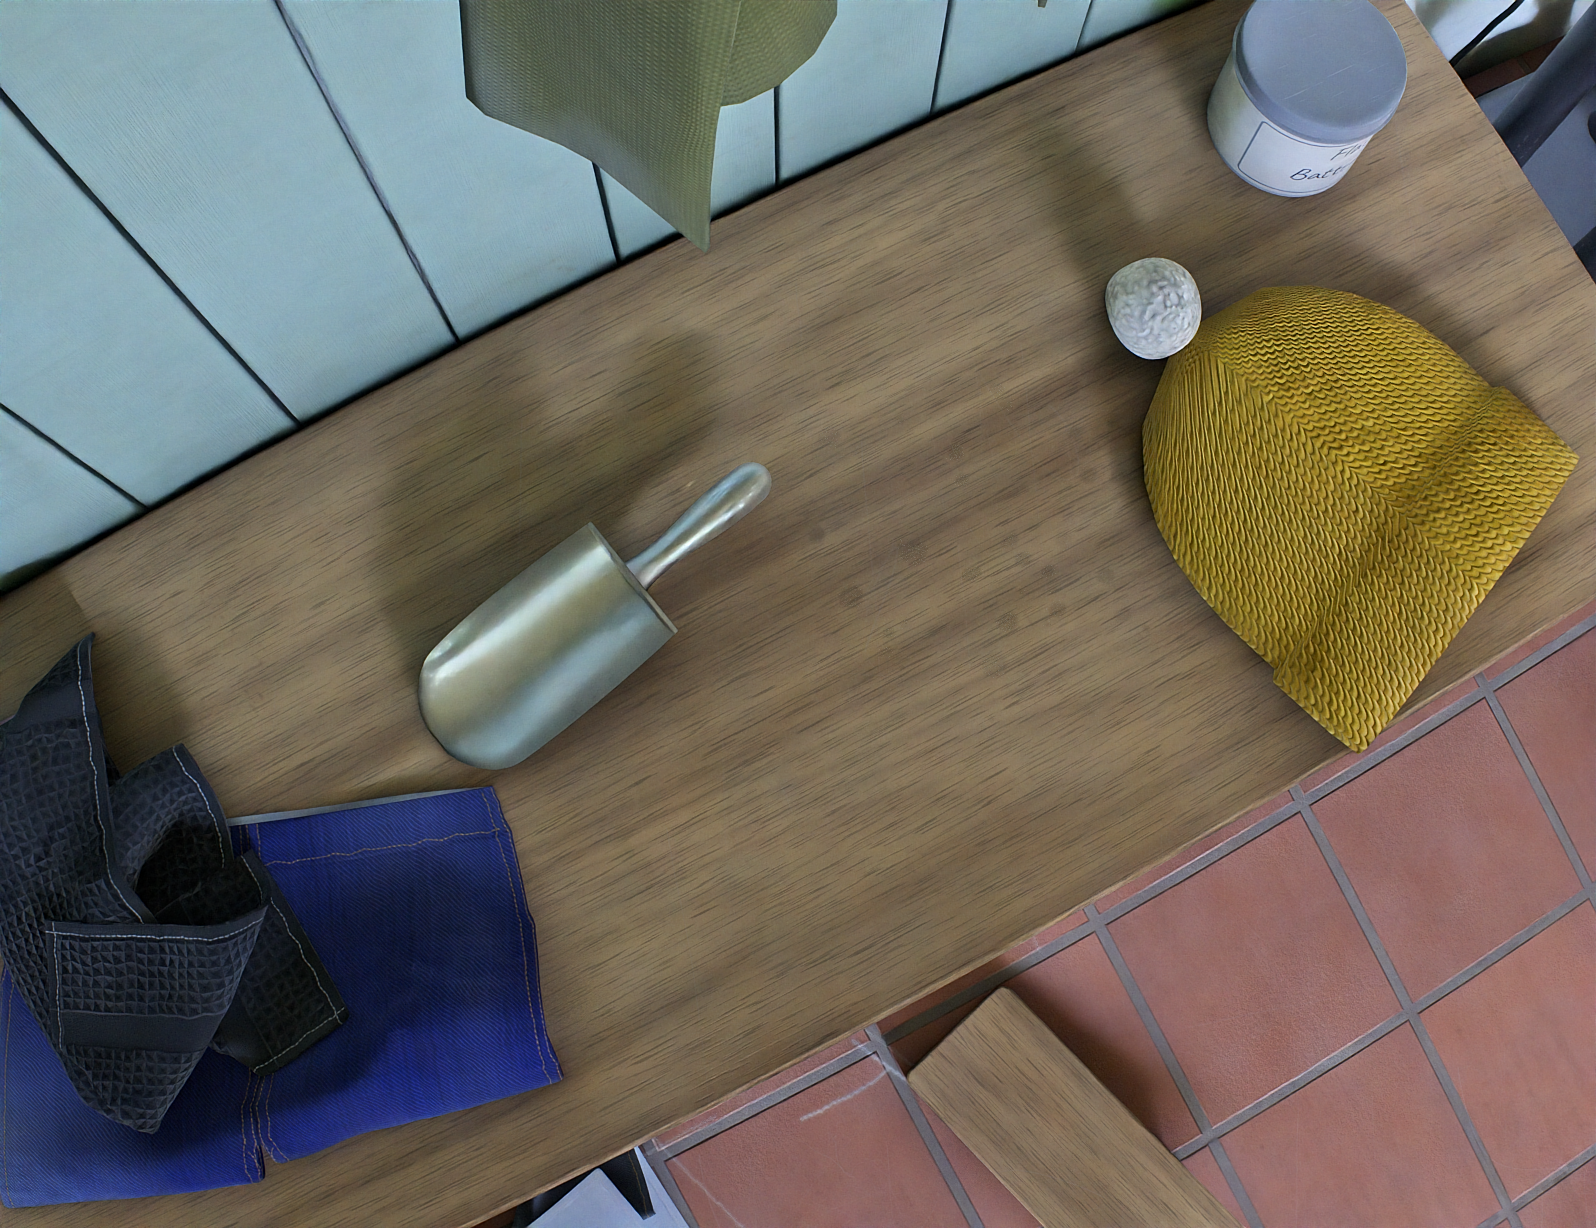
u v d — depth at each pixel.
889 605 0.833
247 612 0.830
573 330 0.862
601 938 0.798
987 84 0.892
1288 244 0.875
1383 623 0.800
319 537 0.838
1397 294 0.870
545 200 0.769
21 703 0.774
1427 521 0.808
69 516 0.805
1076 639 0.830
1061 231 0.875
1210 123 0.880
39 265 0.591
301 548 0.837
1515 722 1.285
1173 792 0.814
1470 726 1.285
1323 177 0.856
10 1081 0.770
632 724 0.820
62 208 0.566
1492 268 0.874
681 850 0.807
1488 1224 1.202
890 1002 0.793
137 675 0.823
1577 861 1.262
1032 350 0.861
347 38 0.568
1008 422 0.853
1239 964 1.246
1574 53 0.980
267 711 0.820
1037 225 0.875
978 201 0.878
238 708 0.820
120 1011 0.753
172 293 0.668
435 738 0.818
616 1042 0.788
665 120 0.377
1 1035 0.777
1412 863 1.262
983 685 0.825
